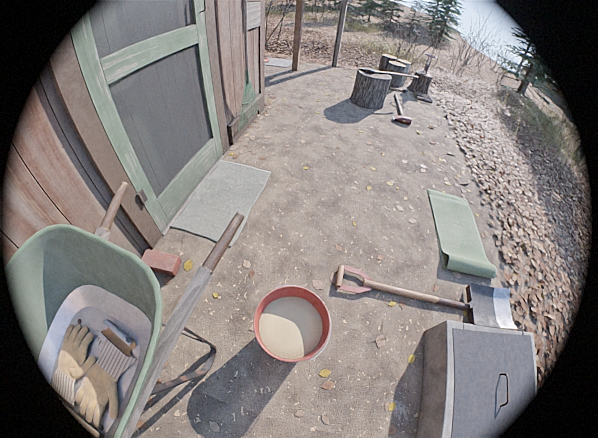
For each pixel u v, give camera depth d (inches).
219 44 48.37
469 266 45.97
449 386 26.60
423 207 59.90
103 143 27.69
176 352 33.98
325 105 94.74
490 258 50.57
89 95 22.80
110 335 20.42
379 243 51.29
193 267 44.20
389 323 39.96
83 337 19.27
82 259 20.83
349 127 83.79
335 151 72.64
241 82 66.07
